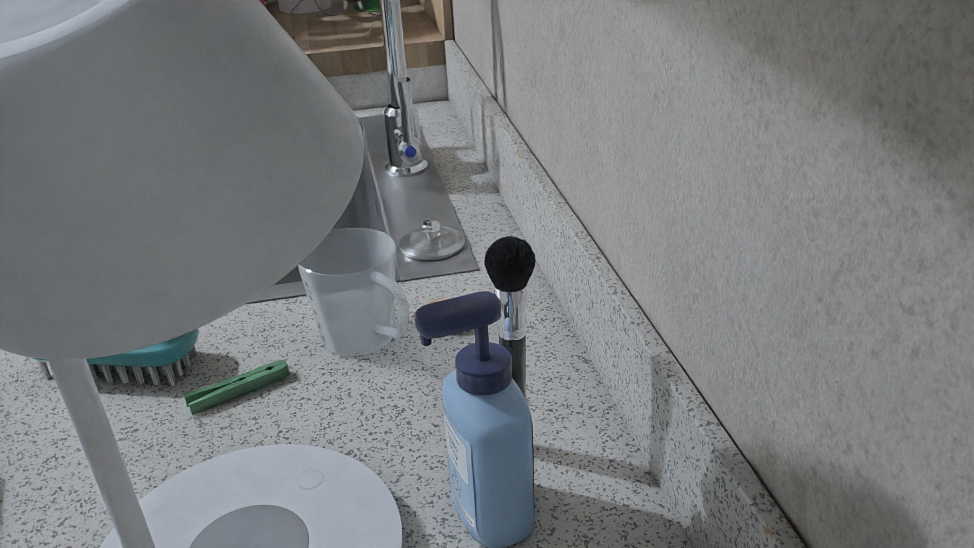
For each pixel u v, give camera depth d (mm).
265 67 336
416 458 601
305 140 349
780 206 388
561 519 546
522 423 483
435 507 560
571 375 676
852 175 330
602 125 625
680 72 475
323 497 548
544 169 818
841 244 345
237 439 628
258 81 330
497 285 525
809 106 353
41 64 281
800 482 407
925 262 296
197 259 321
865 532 358
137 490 586
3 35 293
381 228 983
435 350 715
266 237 334
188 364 711
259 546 515
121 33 289
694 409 496
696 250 489
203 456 613
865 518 356
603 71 605
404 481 582
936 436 304
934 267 292
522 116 878
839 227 344
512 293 527
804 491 405
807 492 402
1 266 314
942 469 303
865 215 326
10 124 285
